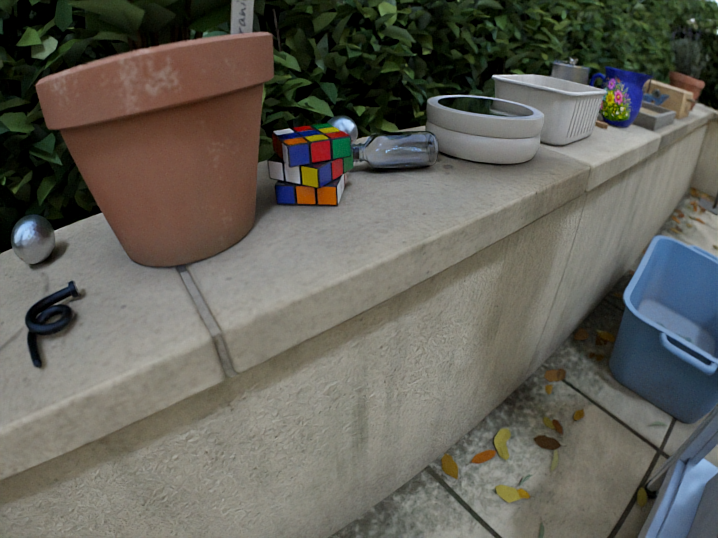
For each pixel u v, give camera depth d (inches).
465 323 18.33
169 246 9.60
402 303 14.10
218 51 7.12
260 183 15.13
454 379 20.94
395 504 24.08
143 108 6.76
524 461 26.04
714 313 33.75
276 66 24.81
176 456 10.55
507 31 37.08
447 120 16.38
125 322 8.31
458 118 15.91
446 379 20.19
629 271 46.01
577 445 26.53
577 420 28.52
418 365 17.26
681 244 35.93
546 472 24.99
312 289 9.41
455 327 17.82
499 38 35.98
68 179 18.65
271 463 13.82
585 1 38.41
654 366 27.02
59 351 7.39
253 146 10.13
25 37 12.56
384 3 26.55
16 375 6.63
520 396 31.27
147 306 8.82
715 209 65.36
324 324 10.18
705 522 12.76
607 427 27.47
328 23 24.33
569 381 32.14
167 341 7.83
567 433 27.60
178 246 9.68
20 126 14.71
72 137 7.32
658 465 23.49
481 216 12.65
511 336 23.89
